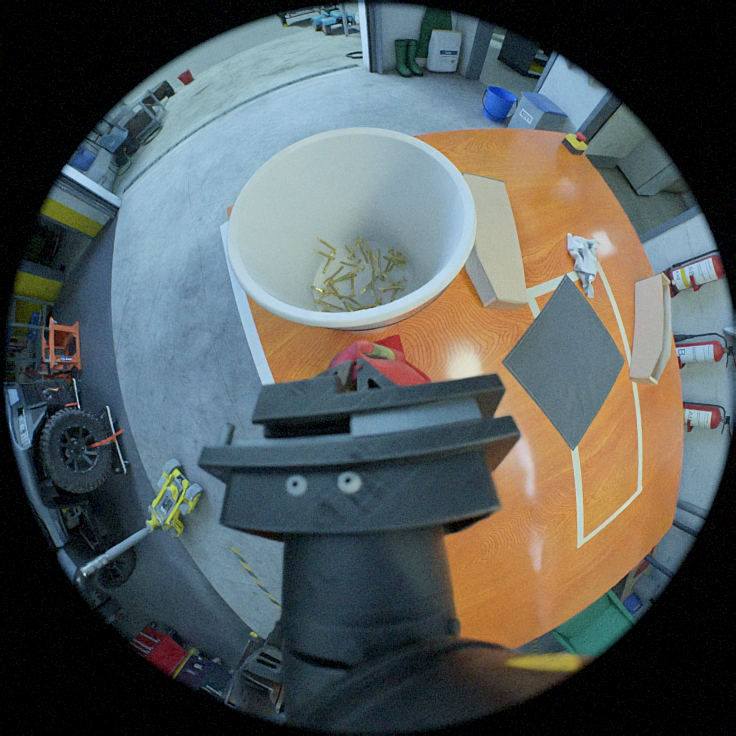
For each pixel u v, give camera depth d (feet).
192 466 4.053
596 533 1.380
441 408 0.230
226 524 0.165
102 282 4.367
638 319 1.333
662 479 1.315
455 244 0.715
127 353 4.209
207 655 4.117
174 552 4.108
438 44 2.662
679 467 1.284
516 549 1.437
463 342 1.489
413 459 0.199
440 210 0.848
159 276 4.171
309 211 1.074
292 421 0.243
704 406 1.790
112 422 4.050
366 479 0.192
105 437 3.657
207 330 4.054
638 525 1.325
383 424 0.226
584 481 1.412
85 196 2.829
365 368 0.398
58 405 2.627
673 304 2.410
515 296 1.284
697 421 1.907
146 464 4.146
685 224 1.366
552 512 1.426
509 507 1.452
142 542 4.197
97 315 4.351
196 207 4.150
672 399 1.332
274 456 0.203
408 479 0.187
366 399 0.240
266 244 0.917
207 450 0.212
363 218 1.280
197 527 4.050
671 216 3.306
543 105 2.315
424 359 1.501
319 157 0.780
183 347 4.086
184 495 3.761
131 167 4.512
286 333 1.549
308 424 0.266
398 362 0.859
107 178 3.777
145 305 4.185
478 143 1.490
